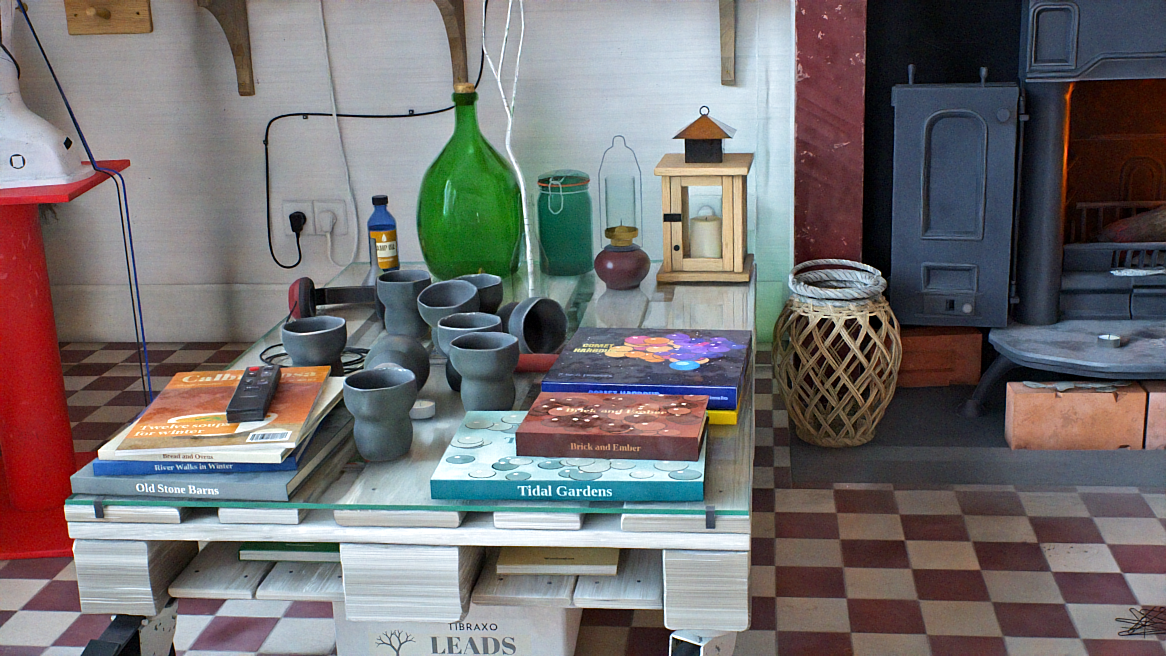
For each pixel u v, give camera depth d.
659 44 3.062
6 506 2.396
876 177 3.078
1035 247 2.625
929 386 2.862
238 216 3.295
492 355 1.815
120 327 3.395
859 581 2.035
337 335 1.944
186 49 3.197
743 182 2.556
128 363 3.231
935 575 2.044
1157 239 2.676
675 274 2.503
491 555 1.733
